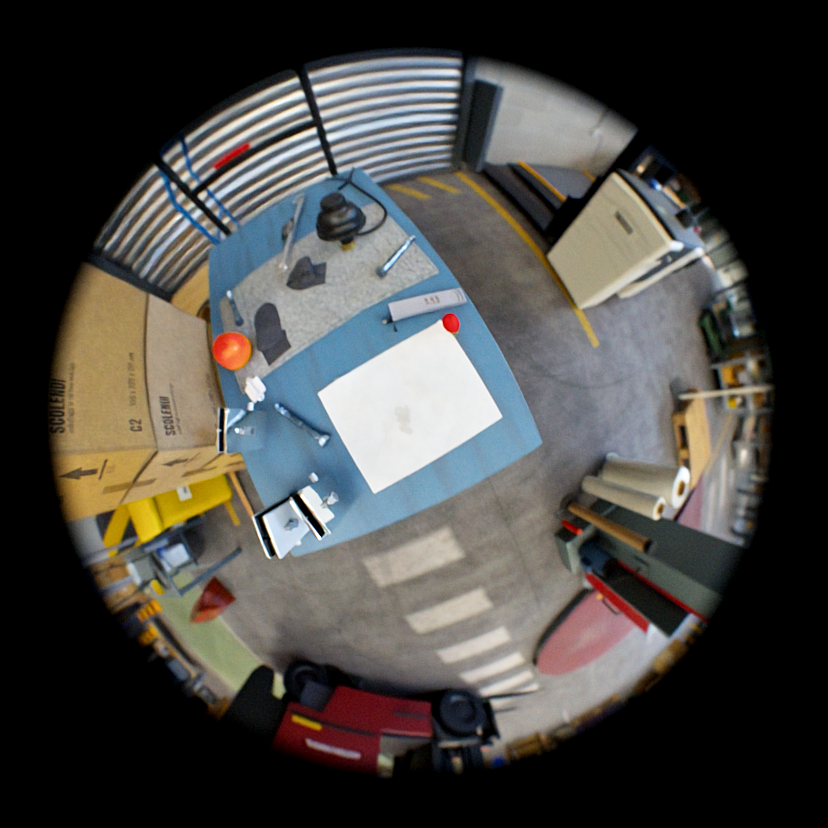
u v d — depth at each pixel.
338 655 0.934
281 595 0.958
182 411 0.272
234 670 0.895
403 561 0.969
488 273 1.023
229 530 0.977
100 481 0.108
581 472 0.977
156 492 0.303
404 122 0.578
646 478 0.636
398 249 0.354
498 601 0.950
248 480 0.989
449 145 0.815
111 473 0.125
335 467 0.359
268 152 0.482
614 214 0.431
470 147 0.819
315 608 0.955
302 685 0.675
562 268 0.913
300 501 0.260
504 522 0.972
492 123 0.546
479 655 0.927
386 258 0.369
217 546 0.972
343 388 0.361
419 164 0.949
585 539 0.834
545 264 1.026
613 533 0.593
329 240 0.303
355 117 0.478
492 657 0.923
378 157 0.812
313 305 0.366
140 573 0.422
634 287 0.807
